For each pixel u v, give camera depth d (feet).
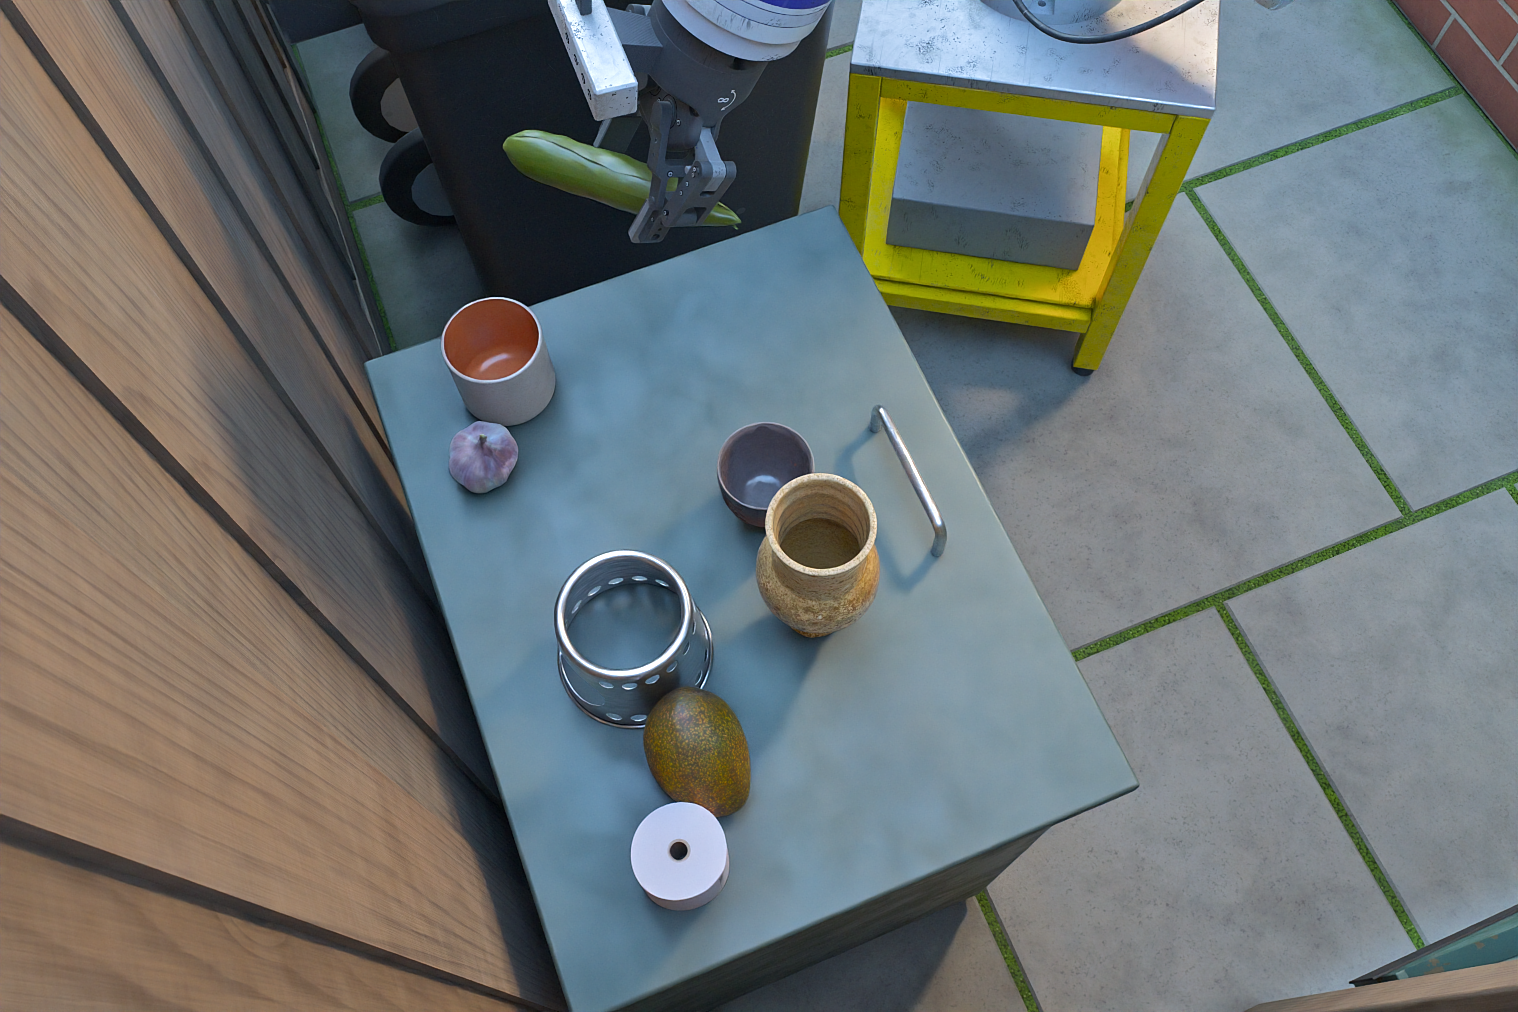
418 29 3.425
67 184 1.755
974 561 3.324
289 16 3.408
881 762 3.110
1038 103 4.437
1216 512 5.657
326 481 3.061
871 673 3.203
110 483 1.543
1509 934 3.774
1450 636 5.404
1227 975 4.859
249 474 2.196
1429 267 6.180
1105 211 5.735
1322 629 5.424
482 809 3.619
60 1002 0.991
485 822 3.583
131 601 1.407
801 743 3.131
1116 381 5.937
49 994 0.980
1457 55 6.606
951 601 3.279
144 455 1.718
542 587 3.308
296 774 1.801
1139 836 5.077
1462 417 5.840
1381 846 5.050
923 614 3.266
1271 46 6.769
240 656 1.816
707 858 2.838
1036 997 4.837
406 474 3.448
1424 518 5.644
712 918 2.964
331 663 2.383
